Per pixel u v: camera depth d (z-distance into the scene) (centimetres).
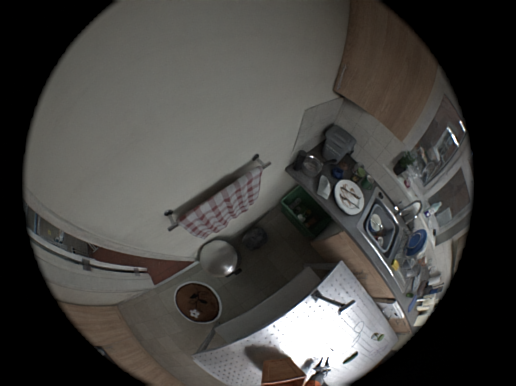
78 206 17.8
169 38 12.8
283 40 24.9
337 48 35.0
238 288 127.5
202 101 28.9
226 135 42.5
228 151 48.6
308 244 151.1
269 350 41.9
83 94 8.0
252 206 113.4
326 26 22.8
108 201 26.4
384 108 39.8
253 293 124.1
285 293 105.4
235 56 23.9
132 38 8.0
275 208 177.2
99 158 18.8
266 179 90.8
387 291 49.1
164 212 47.5
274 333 50.2
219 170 53.1
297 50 29.8
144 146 26.6
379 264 55.7
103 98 12.4
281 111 50.1
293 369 21.1
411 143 52.3
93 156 17.2
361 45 26.7
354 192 83.2
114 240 35.5
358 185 88.6
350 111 80.9
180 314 103.9
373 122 68.6
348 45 32.3
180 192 46.8
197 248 104.3
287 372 19.4
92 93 9.7
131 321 77.5
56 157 7.7
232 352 41.2
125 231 37.9
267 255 147.3
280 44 25.9
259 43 23.4
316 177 92.9
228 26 16.4
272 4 13.3
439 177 31.0
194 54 18.7
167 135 29.3
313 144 102.2
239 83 30.9
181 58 17.9
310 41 28.0
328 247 108.8
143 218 41.4
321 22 20.9
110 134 18.2
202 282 129.9
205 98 28.8
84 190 18.3
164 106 23.7
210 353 39.3
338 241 91.6
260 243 130.2
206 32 15.7
